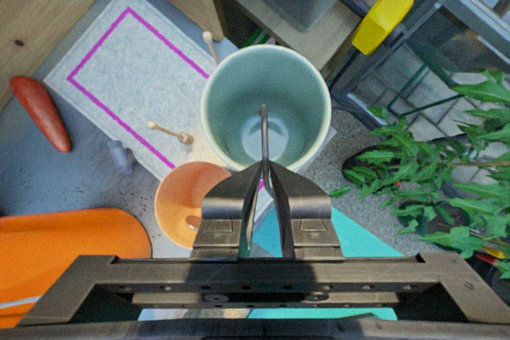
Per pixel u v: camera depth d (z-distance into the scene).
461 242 0.745
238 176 0.101
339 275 0.056
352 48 1.179
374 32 0.327
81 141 0.325
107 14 0.325
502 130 0.343
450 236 0.445
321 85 0.158
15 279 0.145
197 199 0.315
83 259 0.061
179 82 0.322
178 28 0.326
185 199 0.287
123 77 0.323
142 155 0.321
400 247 1.159
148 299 0.071
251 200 0.116
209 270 0.058
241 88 0.225
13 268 0.148
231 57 0.158
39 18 0.289
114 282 0.055
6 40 0.278
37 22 0.290
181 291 0.060
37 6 0.279
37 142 0.325
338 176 1.167
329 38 0.374
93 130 0.325
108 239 0.240
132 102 0.322
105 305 0.058
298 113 0.272
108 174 0.324
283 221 0.105
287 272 0.057
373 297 0.071
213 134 0.175
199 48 0.323
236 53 0.158
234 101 0.246
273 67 0.188
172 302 0.070
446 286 0.053
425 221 0.915
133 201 0.323
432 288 0.057
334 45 0.374
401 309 0.070
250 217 0.107
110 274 0.057
